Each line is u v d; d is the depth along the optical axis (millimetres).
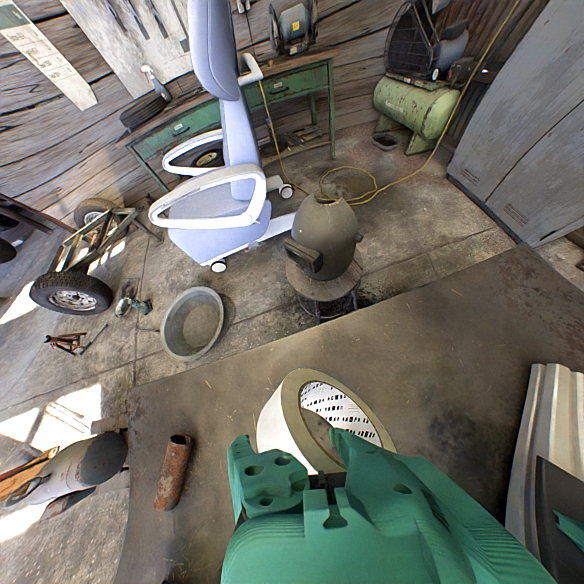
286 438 94
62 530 838
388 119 1691
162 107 1065
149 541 184
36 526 875
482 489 151
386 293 1068
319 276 612
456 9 1124
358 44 1236
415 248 1149
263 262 1340
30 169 1254
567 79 628
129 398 275
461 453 169
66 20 883
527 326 204
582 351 179
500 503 145
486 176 1004
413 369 218
